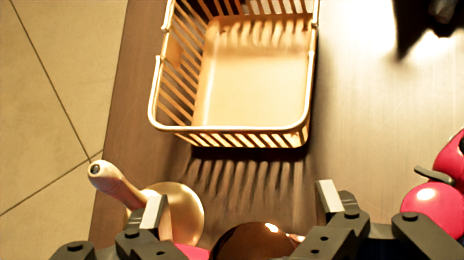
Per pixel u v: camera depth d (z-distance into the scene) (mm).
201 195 670
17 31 1817
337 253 207
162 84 730
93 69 1707
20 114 1711
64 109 1686
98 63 1710
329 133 661
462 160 534
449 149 544
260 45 714
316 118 670
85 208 1563
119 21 1743
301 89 683
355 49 688
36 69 1752
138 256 216
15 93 1740
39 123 1686
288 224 637
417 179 622
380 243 236
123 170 703
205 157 685
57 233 1557
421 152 631
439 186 525
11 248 1572
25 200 1614
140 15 773
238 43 722
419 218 236
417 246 217
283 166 660
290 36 709
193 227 653
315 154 656
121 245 237
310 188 645
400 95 657
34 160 1648
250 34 722
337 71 684
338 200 261
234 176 669
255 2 740
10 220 1601
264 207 649
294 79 689
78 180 1596
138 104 728
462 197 519
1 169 1662
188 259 210
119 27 1736
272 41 712
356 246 226
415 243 219
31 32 1803
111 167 550
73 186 1593
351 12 706
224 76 711
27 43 1792
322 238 217
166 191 659
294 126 581
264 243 356
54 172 1621
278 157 665
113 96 741
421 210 517
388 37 684
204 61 717
